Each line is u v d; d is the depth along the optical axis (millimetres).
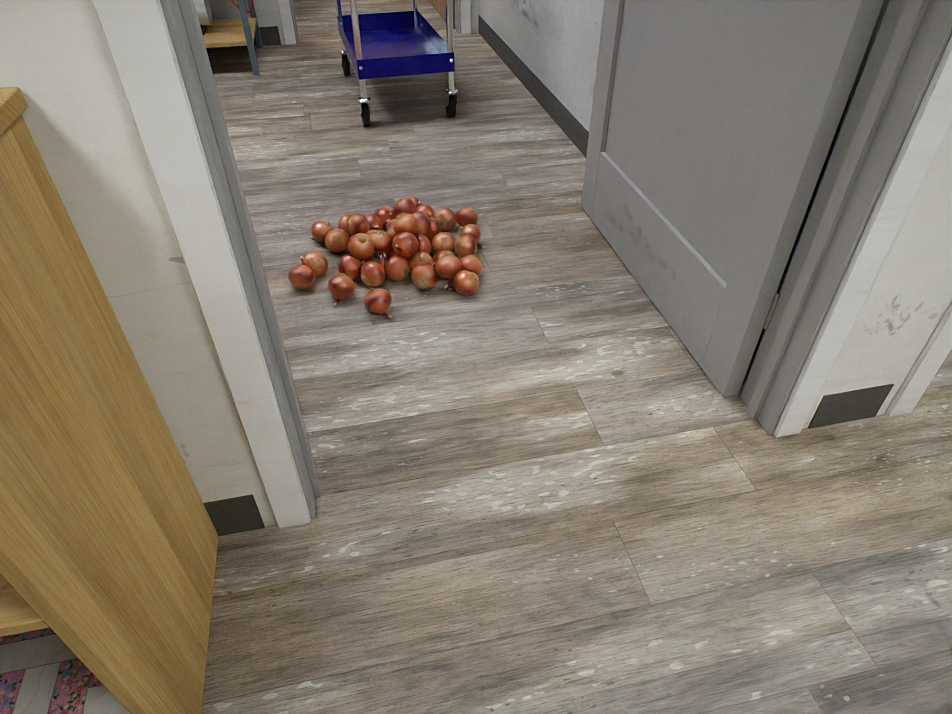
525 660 1025
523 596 1108
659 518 1230
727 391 1463
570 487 1287
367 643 1046
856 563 1156
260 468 1097
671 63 1508
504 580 1131
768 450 1360
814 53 1044
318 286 1834
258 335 935
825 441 1379
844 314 1174
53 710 820
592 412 1447
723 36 1297
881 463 1332
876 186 1016
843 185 1067
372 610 1089
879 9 953
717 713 964
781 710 967
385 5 4496
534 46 2936
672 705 973
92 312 788
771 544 1186
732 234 1366
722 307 1420
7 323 597
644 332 1669
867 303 1186
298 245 2008
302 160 2498
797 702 976
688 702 976
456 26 3931
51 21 640
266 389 988
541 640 1049
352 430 1407
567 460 1340
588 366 1567
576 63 2472
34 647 882
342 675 1007
